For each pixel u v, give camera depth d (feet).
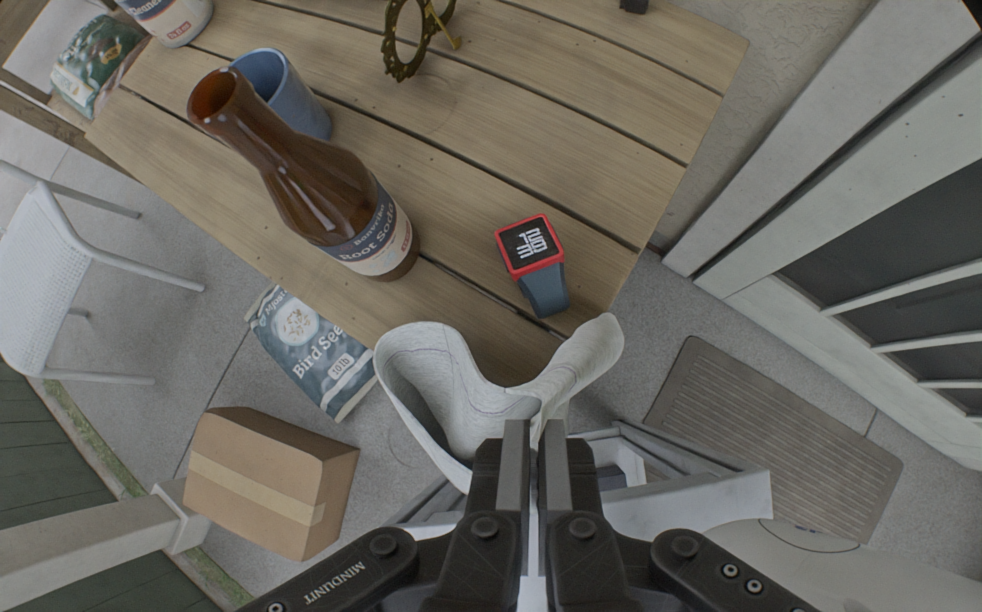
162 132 1.457
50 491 3.321
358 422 3.678
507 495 0.303
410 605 0.252
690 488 1.128
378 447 3.626
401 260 1.124
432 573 0.257
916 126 1.033
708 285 3.268
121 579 3.082
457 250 1.215
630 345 3.468
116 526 2.679
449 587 0.229
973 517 2.794
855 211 1.538
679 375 3.367
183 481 3.717
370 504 3.569
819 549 0.473
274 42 1.435
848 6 0.943
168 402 3.976
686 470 1.510
